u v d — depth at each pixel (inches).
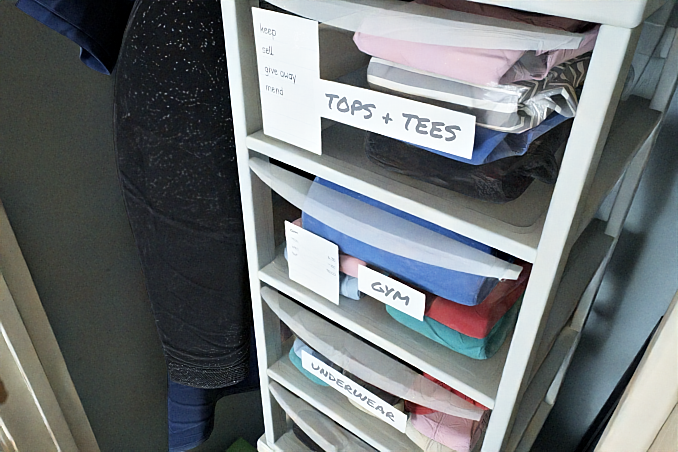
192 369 31.43
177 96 22.37
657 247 37.56
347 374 27.35
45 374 31.33
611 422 7.34
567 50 17.04
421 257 20.52
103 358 37.45
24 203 28.82
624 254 39.24
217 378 31.82
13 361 29.87
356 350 25.88
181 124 22.93
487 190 17.44
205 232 25.64
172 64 21.79
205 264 26.75
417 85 17.31
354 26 22.00
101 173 31.86
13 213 28.55
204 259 26.58
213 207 24.80
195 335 29.75
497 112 15.95
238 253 26.44
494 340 22.24
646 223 37.28
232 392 46.21
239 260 26.78
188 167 23.90
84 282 33.80
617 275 40.30
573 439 50.28
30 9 21.81
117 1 24.90
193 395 40.03
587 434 47.32
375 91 18.31
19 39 25.63
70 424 34.94
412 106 16.91
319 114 19.53
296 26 18.49
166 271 27.74
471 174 17.63
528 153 18.62
